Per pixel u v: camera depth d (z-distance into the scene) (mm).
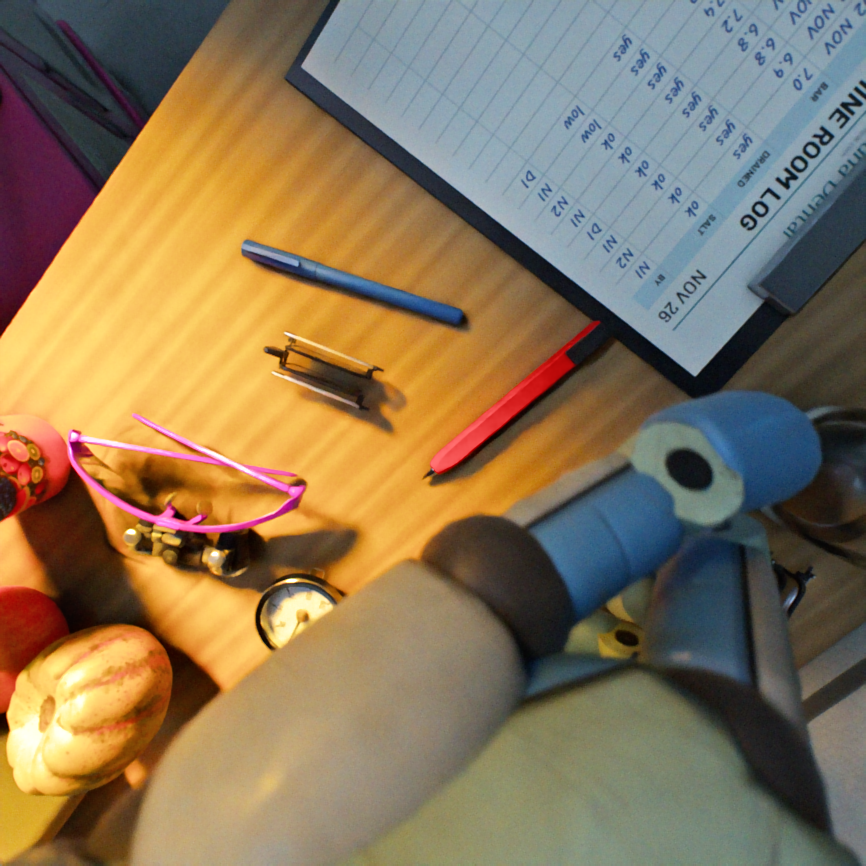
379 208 256
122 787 351
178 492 299
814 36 221
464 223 254
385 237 259
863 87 223
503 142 241
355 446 284
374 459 284
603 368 262
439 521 288
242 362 280
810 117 228
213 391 285
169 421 291
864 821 221
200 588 312
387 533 293
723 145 233
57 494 308
